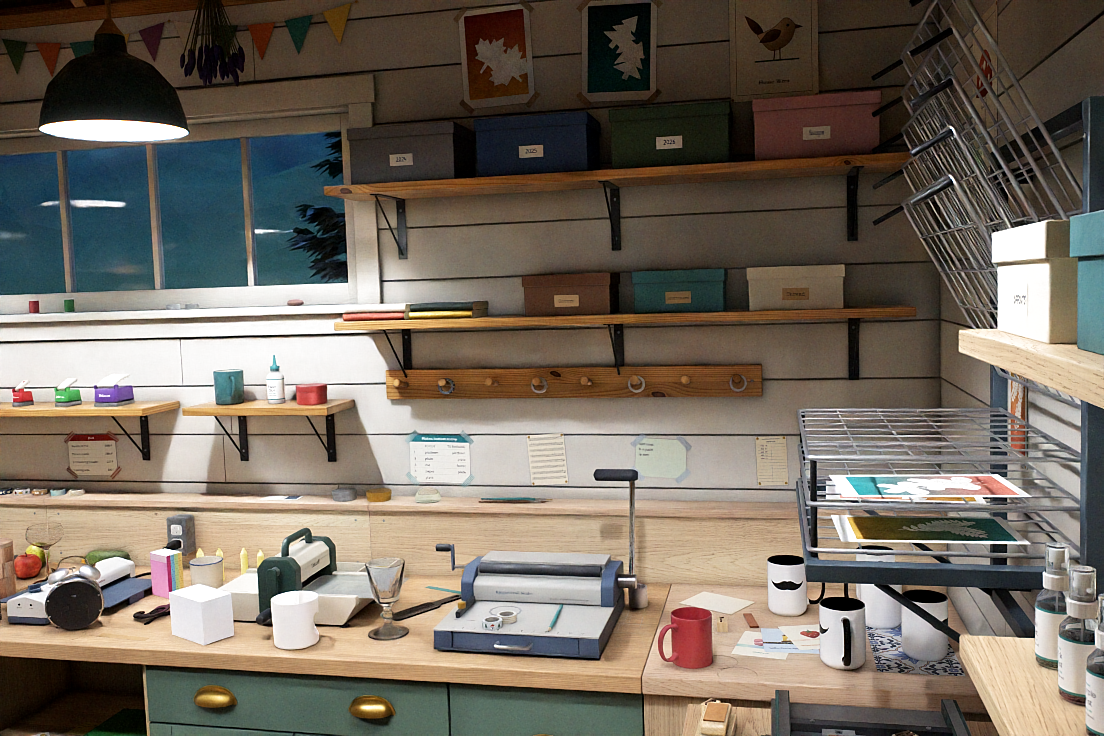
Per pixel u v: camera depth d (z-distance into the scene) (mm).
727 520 2468
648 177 2341
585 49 2549
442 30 2630
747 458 2544
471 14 2608
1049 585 891
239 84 2770
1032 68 1545
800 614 2243
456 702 2046
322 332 2762
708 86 2491
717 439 2557
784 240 2481
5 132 2948
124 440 2943
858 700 1841
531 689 2008
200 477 2897
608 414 2615
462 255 2668
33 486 3026
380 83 2680
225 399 2720
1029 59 1552
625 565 2535
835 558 2417
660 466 2594
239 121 2839
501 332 2662
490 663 2020
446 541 2637
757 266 2500
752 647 2058
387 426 2755
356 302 2804
